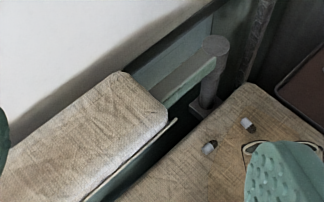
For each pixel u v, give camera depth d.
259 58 1.064
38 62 0.351
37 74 0.362
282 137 0.514
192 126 1.030
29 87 0.367
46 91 0.393
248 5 0.679
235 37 0.756
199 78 0.450
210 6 0.551
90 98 0.376
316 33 0.866
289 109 0.567
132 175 0.912
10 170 0.336
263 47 1.005
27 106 0.387
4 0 0.273
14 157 0.343
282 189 0.061
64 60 0.379
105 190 0.826
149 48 0.500
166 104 0.425
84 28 0.367
